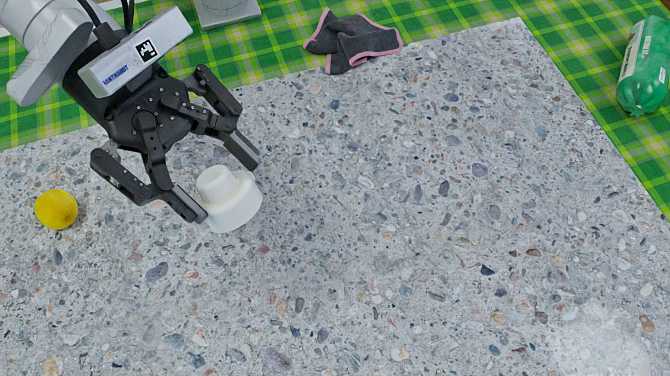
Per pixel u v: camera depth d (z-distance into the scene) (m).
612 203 0.881
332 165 0.922
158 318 0.789
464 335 0.774
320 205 0.883
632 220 0.865
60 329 0.781
